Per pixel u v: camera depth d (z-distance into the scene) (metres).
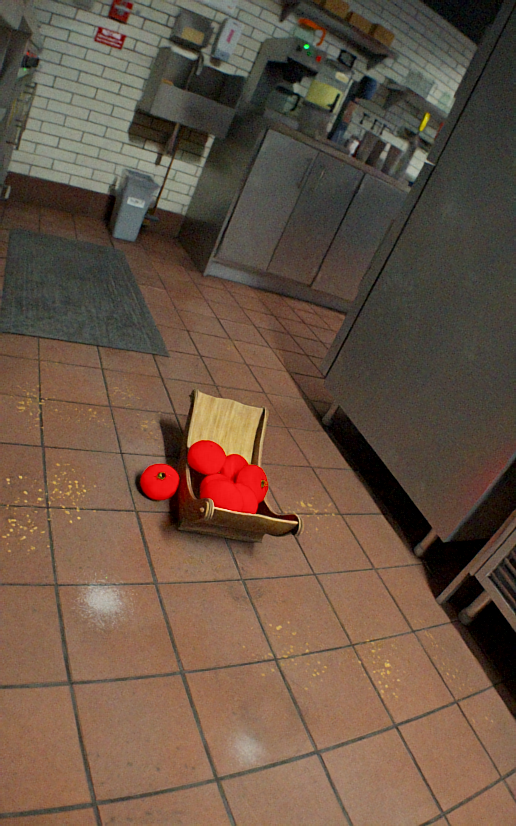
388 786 0.786
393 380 1.493
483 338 1.222
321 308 3.115
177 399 1.582
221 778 0.710
